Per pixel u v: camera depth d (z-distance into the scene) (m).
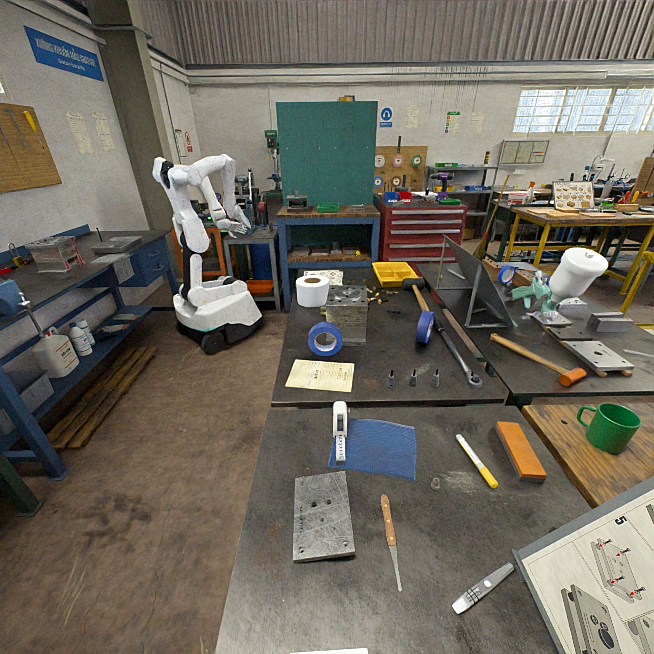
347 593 0.529
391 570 0.557
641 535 0.450
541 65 4.742
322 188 3.122
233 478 1.625
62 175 2.472
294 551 0.574
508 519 0.630
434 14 4.565
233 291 2.681
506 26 4.621
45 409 1.860
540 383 0.986
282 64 4.743
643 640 0.403
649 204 3.602
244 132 5.100
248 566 0.565
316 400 0.960
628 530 0.464
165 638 1.098
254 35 4.635
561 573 0.503
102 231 2.735
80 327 2.344
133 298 3.354
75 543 1.366
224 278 2.806
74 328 2.232
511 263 1.974
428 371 1.077
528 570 0.542
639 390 0.953
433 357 1.147
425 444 0.790
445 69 4.742
